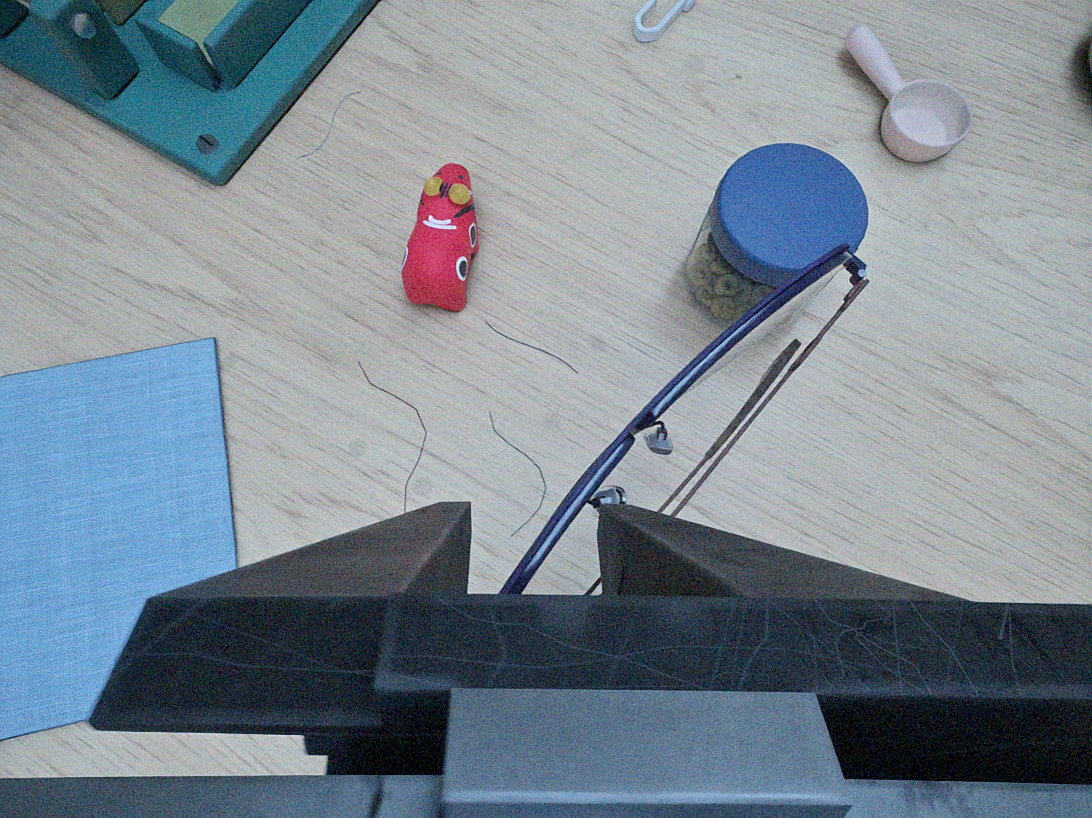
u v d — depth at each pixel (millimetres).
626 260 382
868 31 401
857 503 345
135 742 312
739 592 59
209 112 392
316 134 403
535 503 343
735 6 431
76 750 311
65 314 370
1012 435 355
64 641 321
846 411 358
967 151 402
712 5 431
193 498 340
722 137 404
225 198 390
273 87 397
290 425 354
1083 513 344
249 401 357
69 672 317
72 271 377
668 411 357
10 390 354
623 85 414
